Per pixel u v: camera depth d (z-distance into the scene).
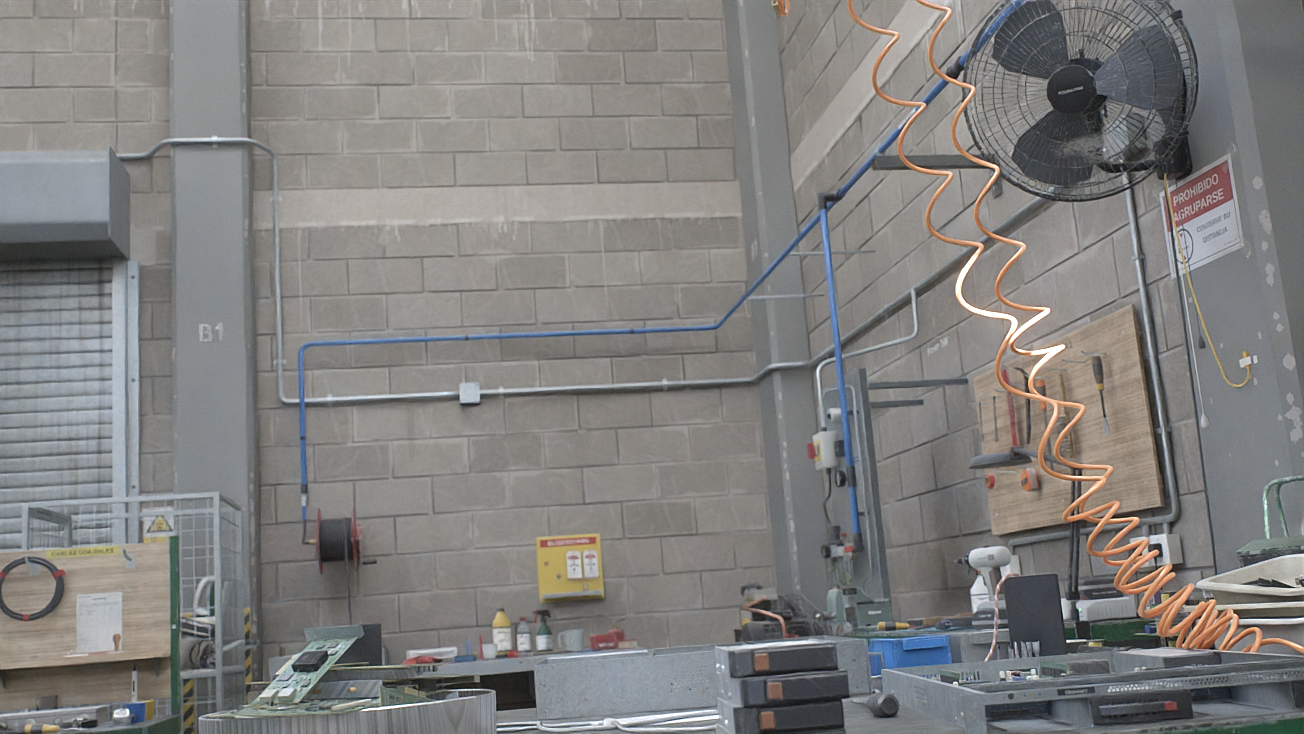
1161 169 3.151
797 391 6.940
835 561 5.079
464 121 7.344
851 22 6.123
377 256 7.116
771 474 7.088
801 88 6.947
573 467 7.065
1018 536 4.624
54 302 6.725
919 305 5.440
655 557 7.039
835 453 5.113
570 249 7.300
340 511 6.818
